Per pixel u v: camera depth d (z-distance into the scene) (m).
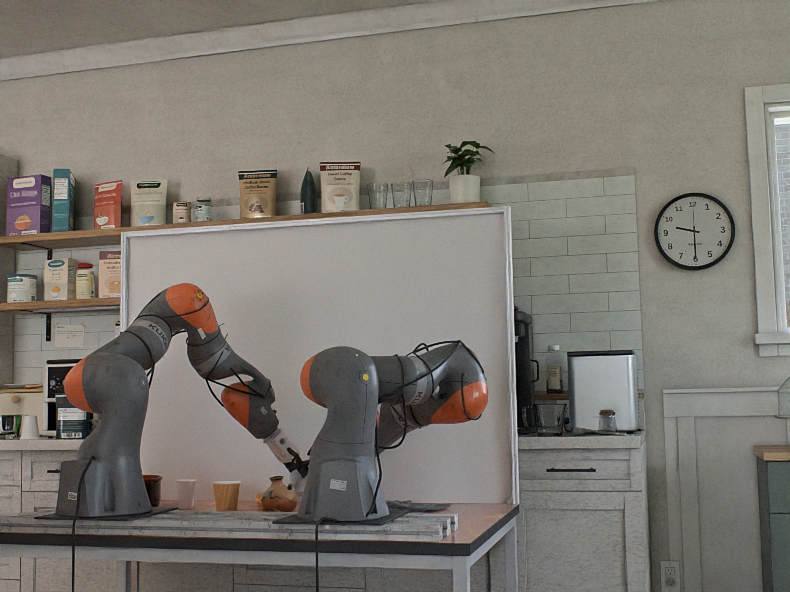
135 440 2.777
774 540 3.239
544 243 3.987
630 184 3.916
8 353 4.579
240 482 3.178
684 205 3.834
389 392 2.647
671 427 3.796
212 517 2.685
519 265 4.006
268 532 2.537
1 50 4.623
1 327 4.540
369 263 3.465
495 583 3.327
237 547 2.541
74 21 4.293
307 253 3.527
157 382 3.628
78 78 4.670
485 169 4.091
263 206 4.197
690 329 3.811
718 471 3.734
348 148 4.264
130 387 2.747
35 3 4.088
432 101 4.181
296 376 3.494
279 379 3.509
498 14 4.123
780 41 3.820
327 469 2.493
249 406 3.227
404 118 4.208
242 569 3.576
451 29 4.189
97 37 4.488
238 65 4.446
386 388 2.709
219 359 3.170
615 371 3.420
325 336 3.481
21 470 3.866
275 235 3.565
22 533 2.703
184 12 4.222
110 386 2.734
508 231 3.331
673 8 3.943
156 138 4.525
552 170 4.015
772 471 3.261
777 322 3.728
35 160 4.692
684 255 3.818
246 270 3.580
